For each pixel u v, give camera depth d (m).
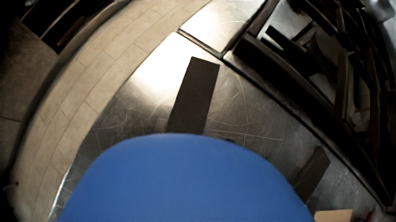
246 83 0.128
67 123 0.794
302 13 0.596
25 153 0.611
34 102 0.692
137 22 1.090
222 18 0.141
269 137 0.121
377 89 0.182
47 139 0.717
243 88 0.126
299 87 0.121
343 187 0.131
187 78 0.109
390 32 0.362
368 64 0.227
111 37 1.010
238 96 0.124
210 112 0.115
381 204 0.155
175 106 0.103
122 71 0.975
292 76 0.118
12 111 0.448
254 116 0.123
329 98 0.298
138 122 0.102
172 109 0.102
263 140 0.120
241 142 0.115
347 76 0.147
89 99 0.875
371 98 0.194
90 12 0.812
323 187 0.124
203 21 0.135
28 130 0.664
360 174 0.145
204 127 0.112
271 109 0.128
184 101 0.105
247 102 0.124
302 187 0.110
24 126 0.635
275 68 0.122
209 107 0.116
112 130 0.096
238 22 0.145
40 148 0.679
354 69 0.603
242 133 0.117
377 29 0.420
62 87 0.831
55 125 0.761
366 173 0.145
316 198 0.119
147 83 0.110
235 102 0.122
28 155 0.620
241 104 0.122
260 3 0.164
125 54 1.007
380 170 0.262
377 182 0.137
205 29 0.133
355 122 0.302
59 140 0.750
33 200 0.535
